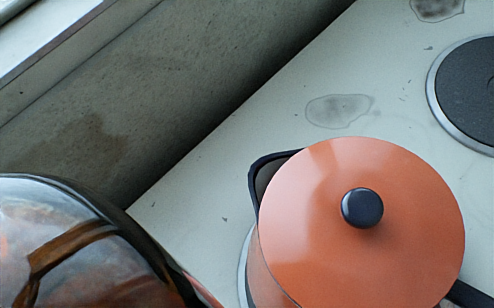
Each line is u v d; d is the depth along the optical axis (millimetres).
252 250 341
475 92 467
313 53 532
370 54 519
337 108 492
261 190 313
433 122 467
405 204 272
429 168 288
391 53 516
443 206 274
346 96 497
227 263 429
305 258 267
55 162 408
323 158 298
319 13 588
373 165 288
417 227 265
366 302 253
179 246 444
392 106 483
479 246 403
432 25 526
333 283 259
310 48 536
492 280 388
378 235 265
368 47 524
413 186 279
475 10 527
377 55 517
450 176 437
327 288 259
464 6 532
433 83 483
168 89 460
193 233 448
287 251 273
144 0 381
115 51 380
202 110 528
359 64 515
